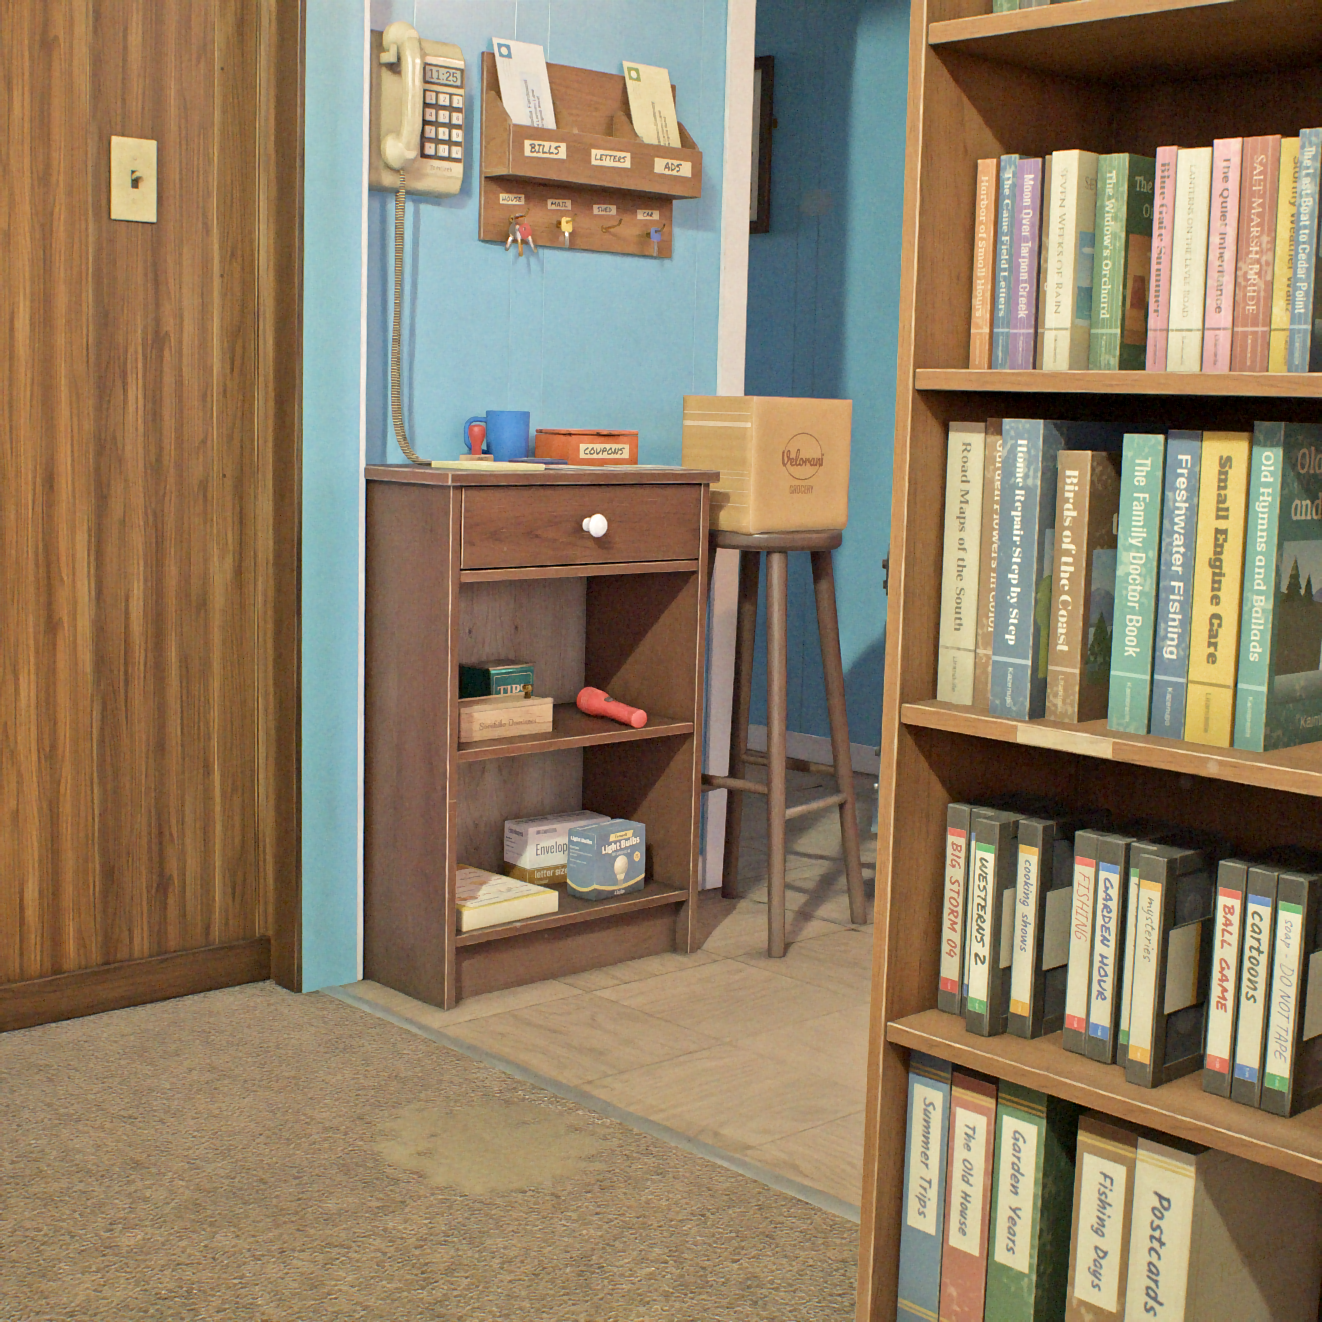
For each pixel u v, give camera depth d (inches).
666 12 130.89
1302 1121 57.03
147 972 112.01
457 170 118.60
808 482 127.82
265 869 117.10
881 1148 66.41
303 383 110.55
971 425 63.30
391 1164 89.73
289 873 114.57
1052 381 58.84
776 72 193.35
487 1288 77.28
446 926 112.09
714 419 125.57
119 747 109.66
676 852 126.10
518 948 117.55
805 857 154.37
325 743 114.48
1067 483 60.48
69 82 102.87
